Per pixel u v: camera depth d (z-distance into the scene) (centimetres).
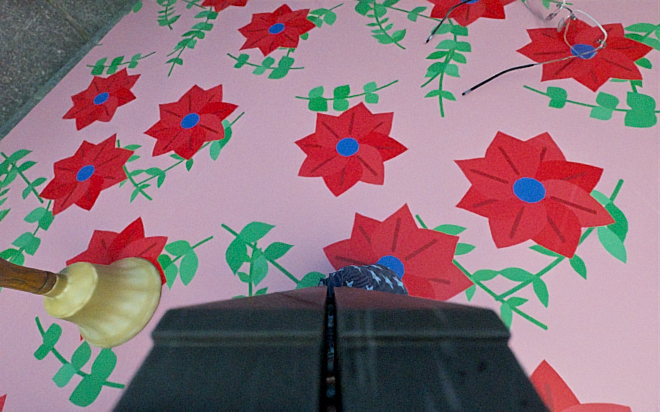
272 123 34.8
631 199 24.0
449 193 27.0
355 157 30.6
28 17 43.9
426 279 23.9
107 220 32.4
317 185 29.8
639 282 21.3
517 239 24.1
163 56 45.2
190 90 40.3
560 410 18.9
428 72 34.2
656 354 19.3
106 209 33.2
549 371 19.9
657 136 26.0
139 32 49.7
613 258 22.3
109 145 38.0
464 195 26.6
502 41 34.4
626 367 19.3
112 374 24.8
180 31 47.6
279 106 35.9
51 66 47.8
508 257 23.6
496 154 27.9
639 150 25.7
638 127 26.7
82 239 31.8
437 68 34.3
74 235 32.3
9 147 41.4
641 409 18.3
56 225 33.4
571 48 32.2
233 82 39.5
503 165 27.3
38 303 29.1
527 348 20.7
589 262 22.5
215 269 27.5
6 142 42.1
